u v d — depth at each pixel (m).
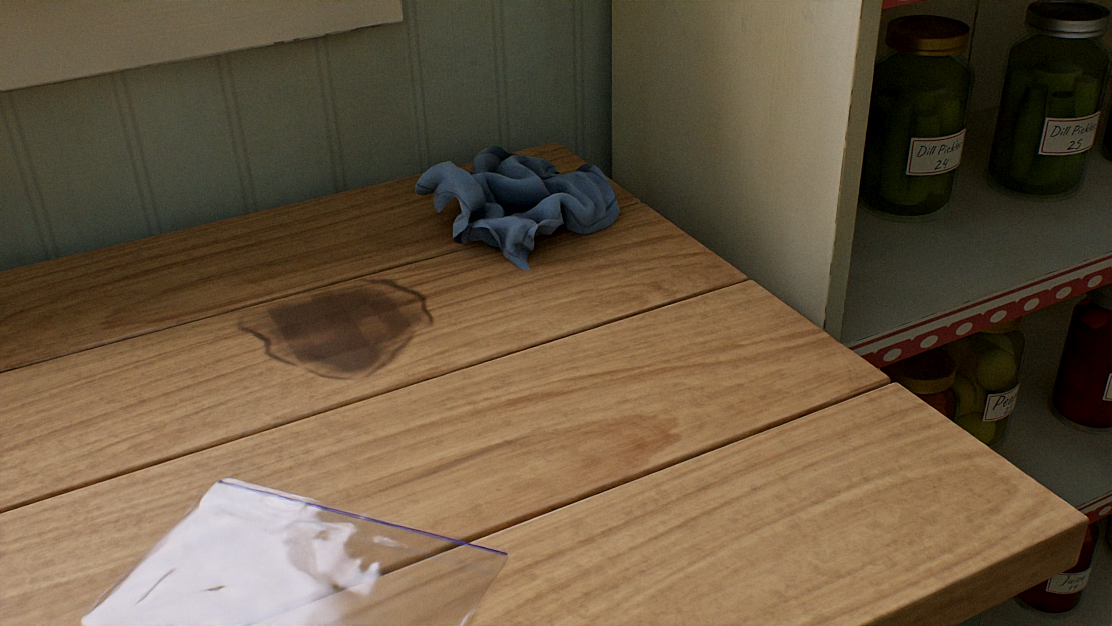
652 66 0.977
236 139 0.928
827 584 0.558
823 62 0.777
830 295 0.845
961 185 1.123
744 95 0.869
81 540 0.601
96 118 0.868
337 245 0.880
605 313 0.782
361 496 0.624
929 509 0.603
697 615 0.543
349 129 0.971
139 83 0.871
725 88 0.889
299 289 0.823
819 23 0.770
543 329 0.767
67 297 0.822
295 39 0.895
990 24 1.237
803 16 0.783
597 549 0.584
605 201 0.903
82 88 0.853
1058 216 1.060
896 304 0.934
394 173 1.011
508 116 1.040
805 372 0.715
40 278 0.847
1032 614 1.514
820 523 0.596
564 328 0.767
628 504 0.613
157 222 0.928
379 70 0.959
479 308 0.793
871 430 0.662
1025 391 1.367
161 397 0.711
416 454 0.655
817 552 0.577
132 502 0.626
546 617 0.545
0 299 0.822
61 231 0.895
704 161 0.944
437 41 0.973
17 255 0.887
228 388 0.717
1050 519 0.594
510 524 0.606
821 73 0.782
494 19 0.989
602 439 0.662
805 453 0.646
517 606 0.551
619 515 0.605
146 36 0.841
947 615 0.568
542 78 1.039
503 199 0.900
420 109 0.994
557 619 0.543
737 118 0.885
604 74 1.069
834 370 0.716
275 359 0.744
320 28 0.900
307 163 0.967
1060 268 0.978
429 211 0.926
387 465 0.647
